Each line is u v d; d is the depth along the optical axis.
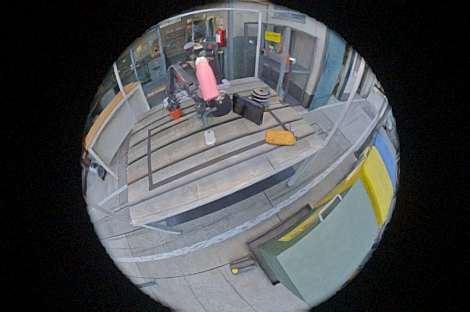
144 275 0.759
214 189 0.650
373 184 0.479
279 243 0.623
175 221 1.013
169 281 0.819
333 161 1.620
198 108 0.653
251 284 0.901
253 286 0.885
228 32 1.389
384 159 0.576
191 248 1.091
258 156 0.747
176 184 0.655
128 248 0.915
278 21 1.225
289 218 1.256
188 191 0.640
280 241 0.660
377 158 0.560
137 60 2.256
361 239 0.352
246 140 0.800
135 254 0.902
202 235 1.173
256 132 0.833
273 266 0.634
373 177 0.491
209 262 1.027
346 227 0.410
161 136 0.821
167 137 0.815
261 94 0.843
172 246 1.074
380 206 0.398
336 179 1.479
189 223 1.226
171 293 0.711
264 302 0.743
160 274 0.846
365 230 0.372
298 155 0.756
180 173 0.687
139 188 0.628
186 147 0.772
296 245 0.403
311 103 1.957
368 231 0.362
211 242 1.140
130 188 0.621
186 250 1.071
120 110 1.273
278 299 0.751
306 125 0.889
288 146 0.786
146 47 2.045
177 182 0.661
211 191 0.645
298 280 0.317
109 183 1.347
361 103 3.009
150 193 0.619
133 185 0.633
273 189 1.430
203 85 0.496
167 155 0.744
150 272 0.821
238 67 2.401
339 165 1.589
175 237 1.132
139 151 0.760
